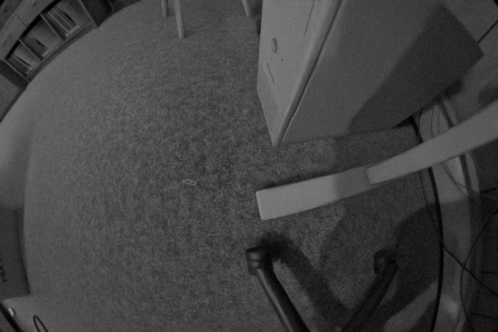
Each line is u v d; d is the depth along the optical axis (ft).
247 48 1.587
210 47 1.595
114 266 1.007
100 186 1.182
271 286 0.783
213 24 1.744
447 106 0.813
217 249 1.092
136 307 0.921
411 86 0.617
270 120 1.139
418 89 0.640
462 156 0.775
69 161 1.237
